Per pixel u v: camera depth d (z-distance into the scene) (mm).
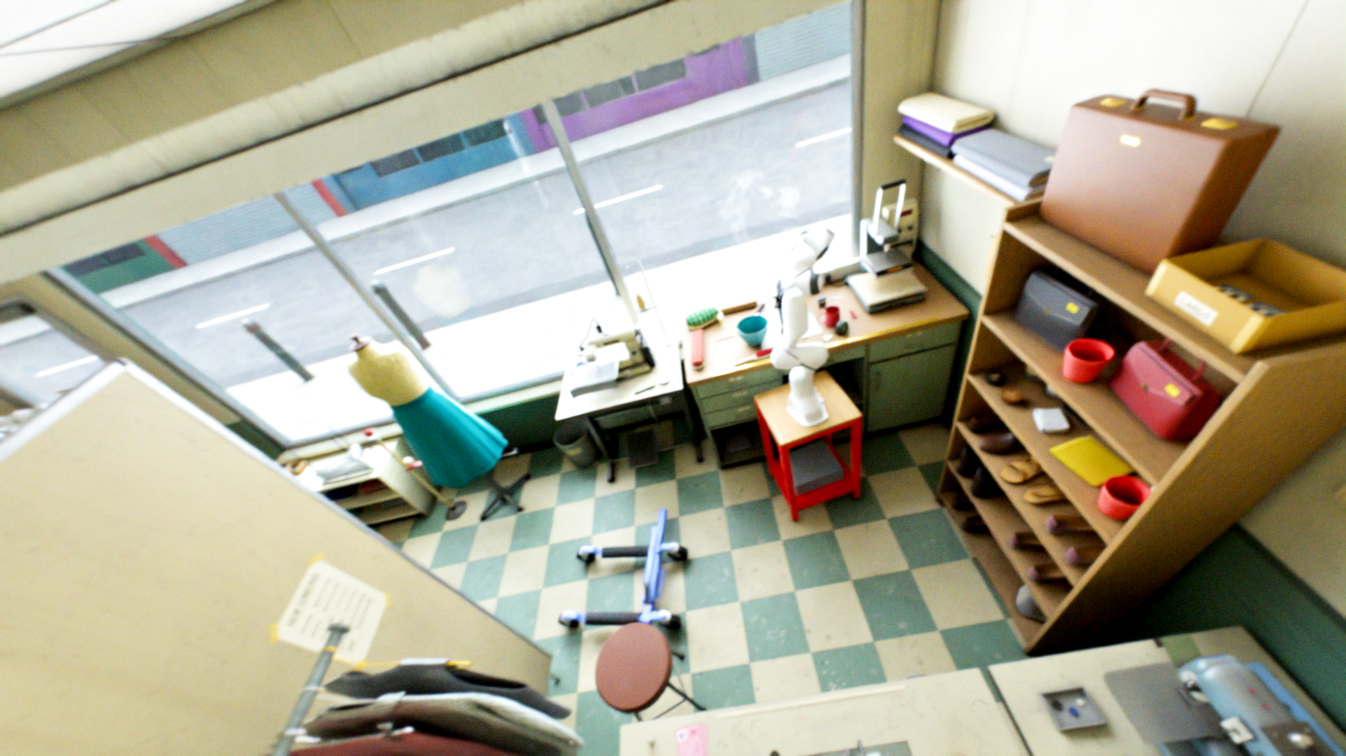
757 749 1362
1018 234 1376
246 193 663
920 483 2656
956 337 2419
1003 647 2003
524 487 3454
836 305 2598
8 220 739
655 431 3525
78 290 2559
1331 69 866
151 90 1948
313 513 1297
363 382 2454
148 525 947
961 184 2123
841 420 2190
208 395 3103
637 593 2616
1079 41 1363
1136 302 1056
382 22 1859
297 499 1262
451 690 1121
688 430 3443
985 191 1651
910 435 2909
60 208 733
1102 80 1322
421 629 1574
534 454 3692
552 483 3409
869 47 2047
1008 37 1631
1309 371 834
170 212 678
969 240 2167
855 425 2222
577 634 2534
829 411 2250
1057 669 1318
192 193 673
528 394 3232
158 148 688
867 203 2534
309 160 650
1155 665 1200
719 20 581
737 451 3040
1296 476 1082
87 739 801
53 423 851
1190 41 1082
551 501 3284
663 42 589
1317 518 1061
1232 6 989
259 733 1049
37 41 1296
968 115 1788
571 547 2957
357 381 2465
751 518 2774
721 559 2634
